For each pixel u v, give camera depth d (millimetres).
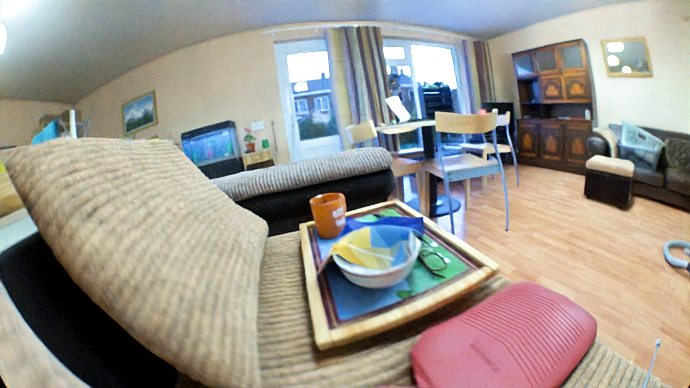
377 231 422
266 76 2356
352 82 2487
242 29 2083
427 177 1583
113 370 118
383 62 2537
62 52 556
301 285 468
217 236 309
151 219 225
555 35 1770
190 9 1314
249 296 286
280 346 282
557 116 2249
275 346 282
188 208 309
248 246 366
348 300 334
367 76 2503
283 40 2336
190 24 1551
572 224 1016
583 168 1734
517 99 2937
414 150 2360
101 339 132
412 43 2886
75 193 124
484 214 1544
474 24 2503
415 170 1522
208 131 2003
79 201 126
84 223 126
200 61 2067
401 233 396
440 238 456
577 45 1360
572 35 1497
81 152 151
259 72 2321
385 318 273
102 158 187
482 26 2531
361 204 877
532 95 2593
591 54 1340
